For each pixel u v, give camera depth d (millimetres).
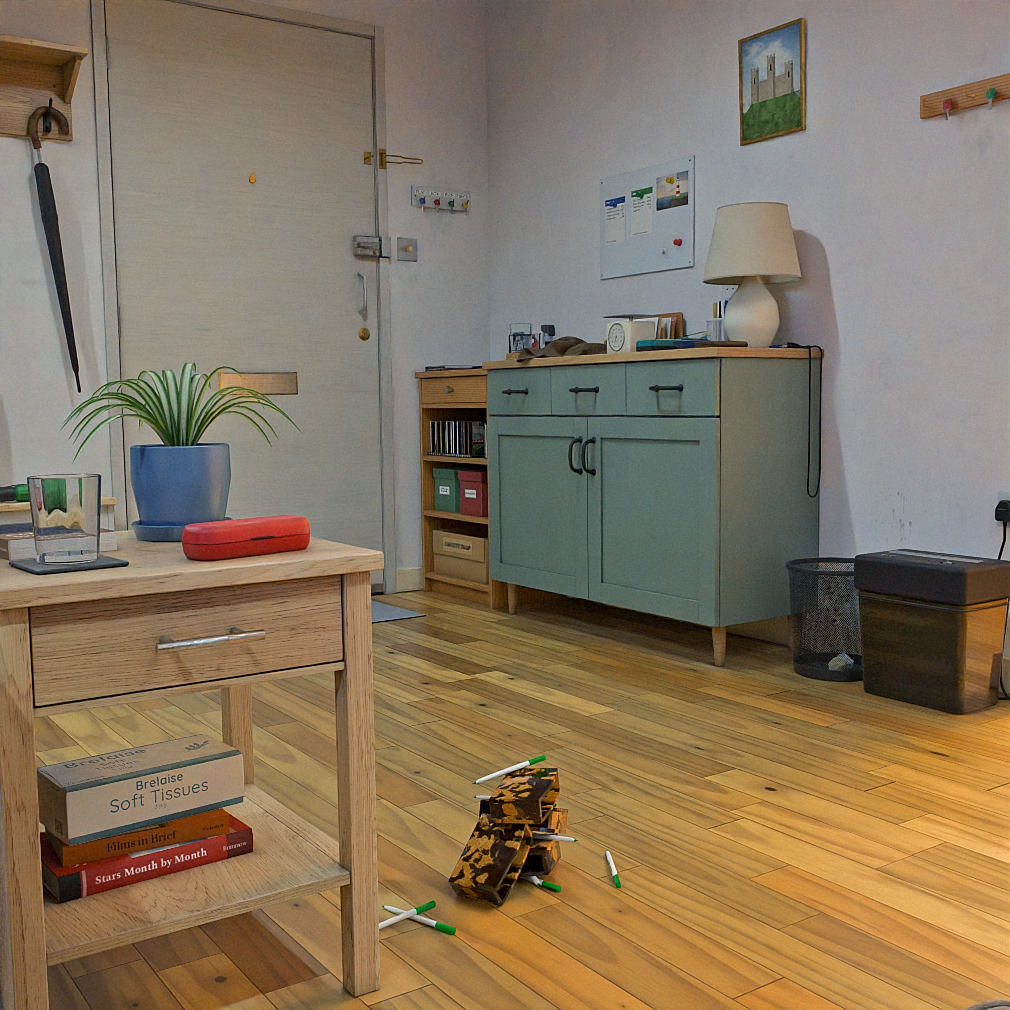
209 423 1563
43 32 3569
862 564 2792
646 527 3270
